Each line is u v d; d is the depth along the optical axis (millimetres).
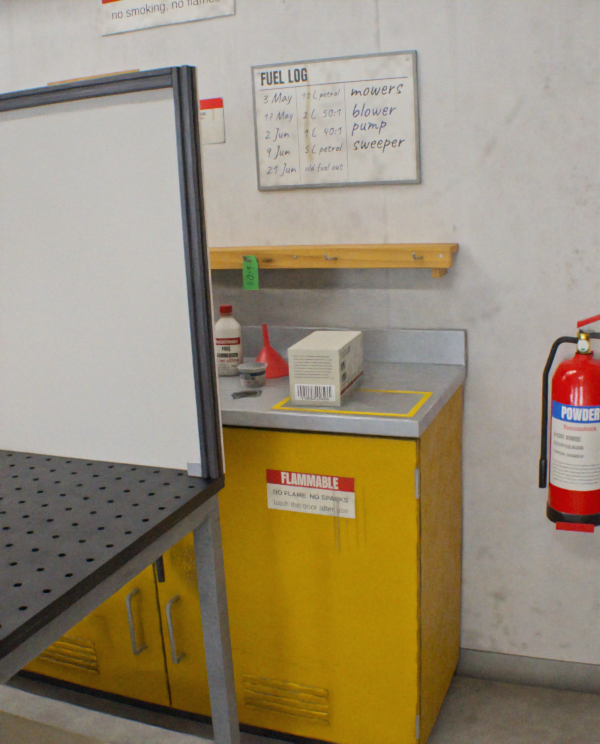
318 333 1883
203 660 1977
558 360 1979
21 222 1524
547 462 2048
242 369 1914
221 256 2134
